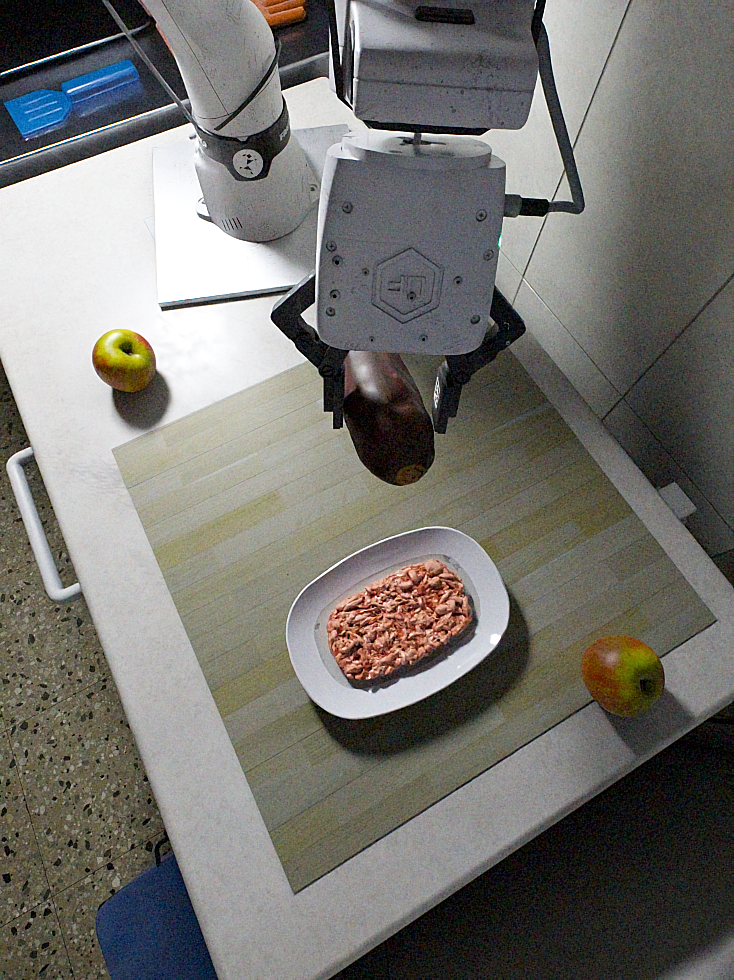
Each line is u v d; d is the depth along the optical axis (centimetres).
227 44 53.1
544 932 72.0
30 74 86.4
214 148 62.8
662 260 57.9
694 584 57.6
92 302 71.2
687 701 53.3
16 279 72.6
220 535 59.3
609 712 52.9
